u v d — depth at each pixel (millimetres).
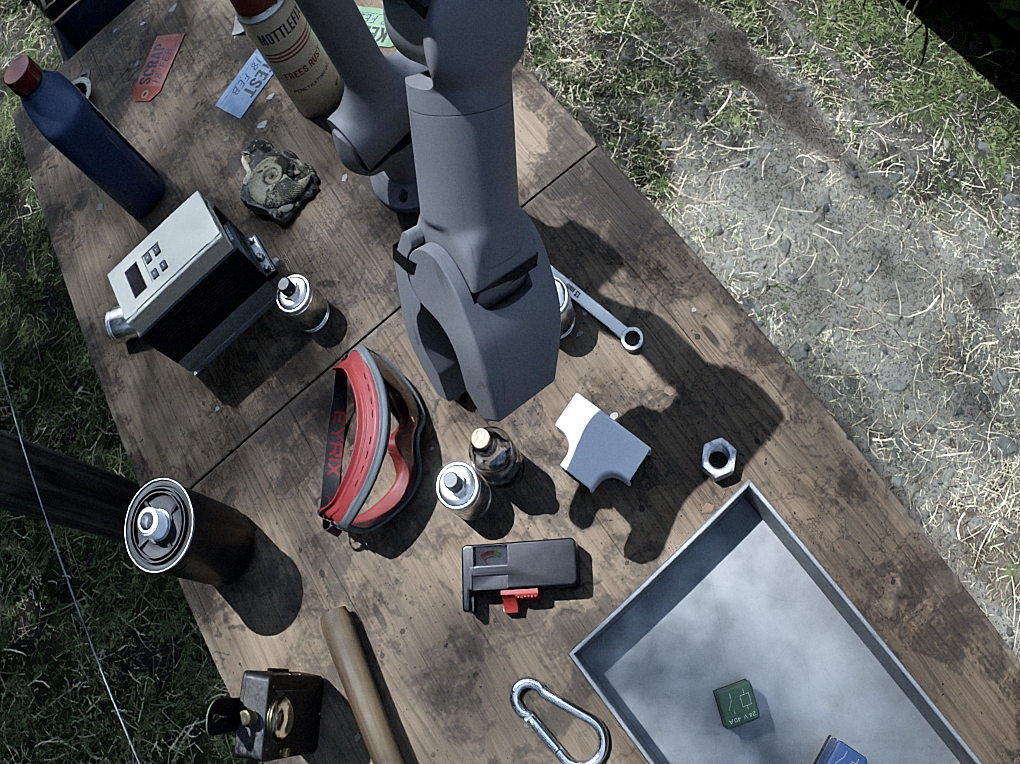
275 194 850
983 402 1427
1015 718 555
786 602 626
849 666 598
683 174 1726
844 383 1506
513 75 856
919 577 608
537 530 695
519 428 728
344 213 847
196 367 819
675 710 619
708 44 1822
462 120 427
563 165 805
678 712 618
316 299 778
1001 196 1544
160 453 806
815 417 670
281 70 821
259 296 806
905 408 1462
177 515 644
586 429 692
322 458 762
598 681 627
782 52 1772
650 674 633
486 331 486
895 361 1495
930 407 1451
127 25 1053
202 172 917
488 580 662
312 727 664
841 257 1586
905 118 1651
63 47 1475
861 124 1670
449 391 554
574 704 635
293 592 726
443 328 498
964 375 1452
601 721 627
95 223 937
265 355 813
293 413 784
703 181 1710
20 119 1050
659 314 732
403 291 516
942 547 1366
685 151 1743
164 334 748
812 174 1658
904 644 595
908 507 1404
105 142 805
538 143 820
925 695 536
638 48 1861
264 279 792
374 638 696
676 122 1772
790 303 1581
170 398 825
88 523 948
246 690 594
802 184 1656
